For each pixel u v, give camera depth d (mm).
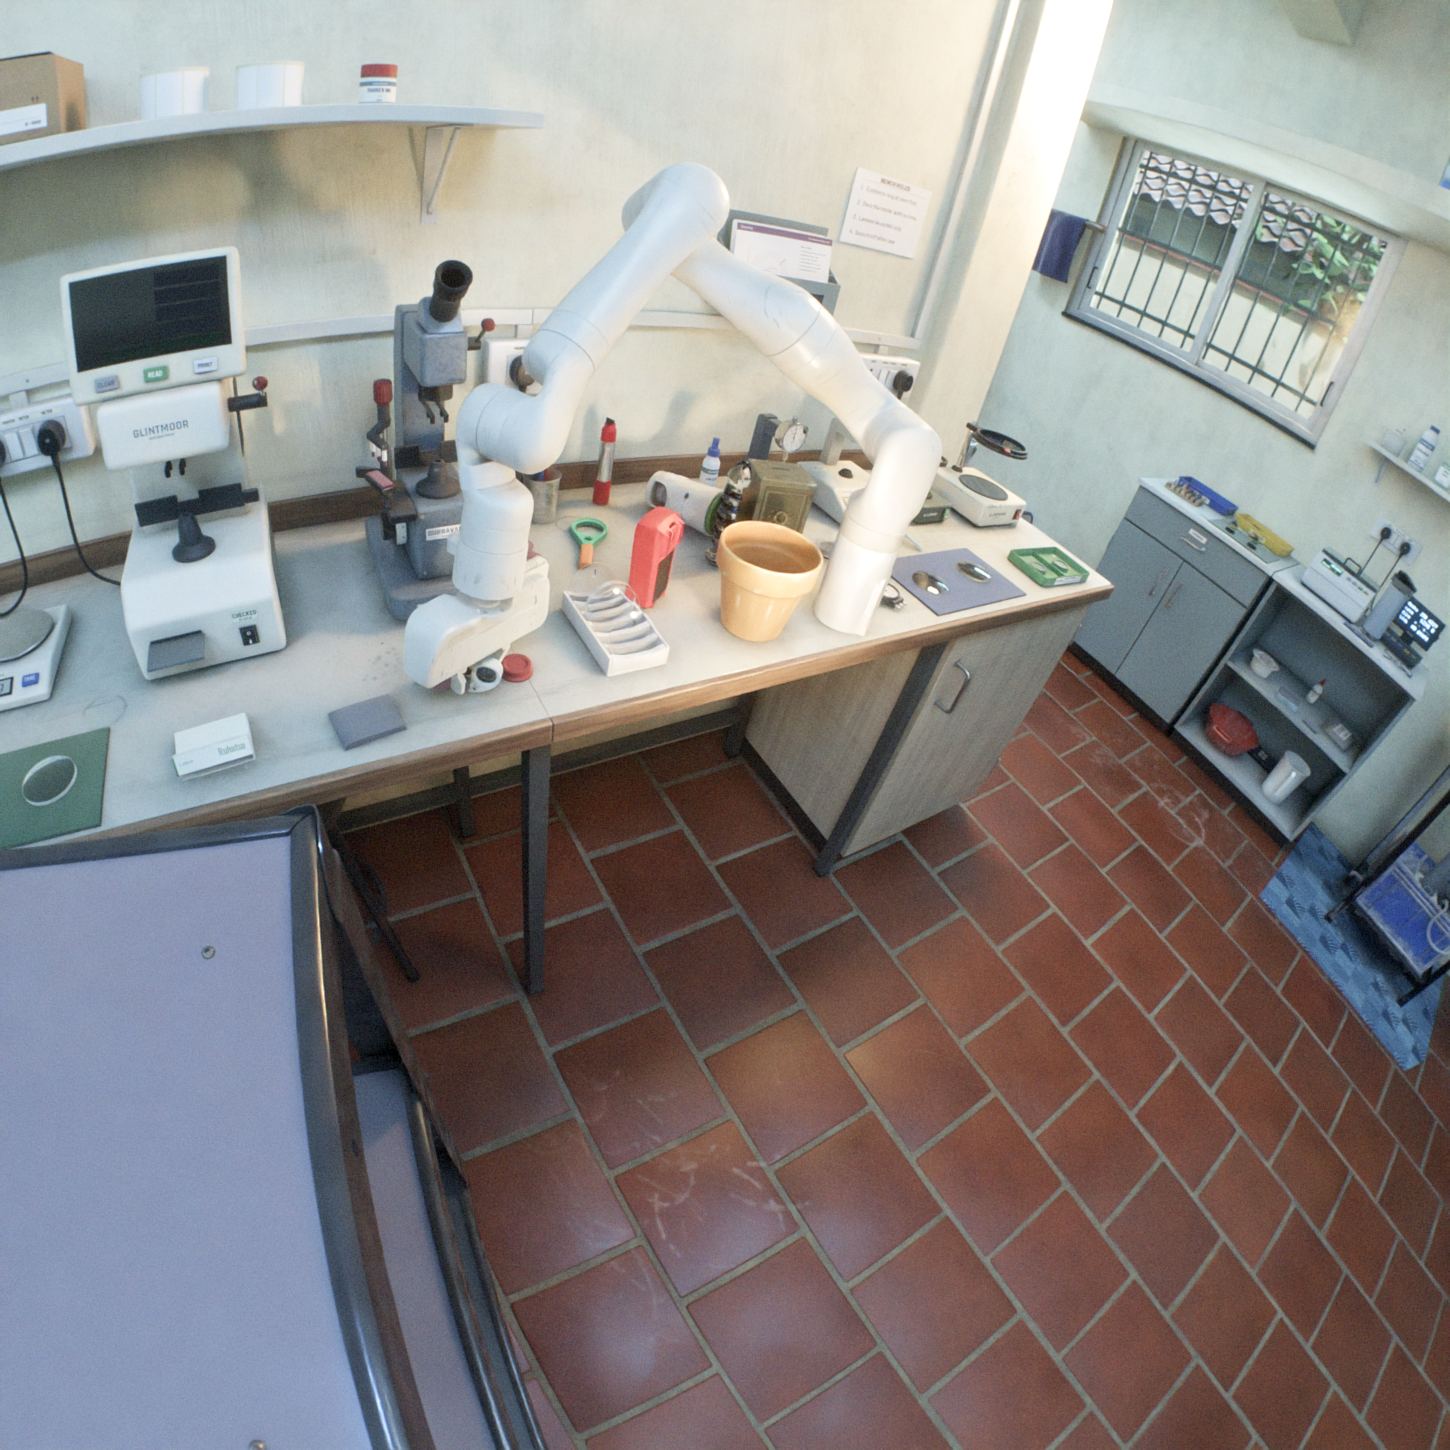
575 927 1478
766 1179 1139
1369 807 1987
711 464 1263
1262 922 1782
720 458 1355
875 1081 1315
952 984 1514
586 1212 1047
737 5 753
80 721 652
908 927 1618
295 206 707
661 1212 1068
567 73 745
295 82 524
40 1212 172
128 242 613
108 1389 134
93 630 762
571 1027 1308
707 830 1742
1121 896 1788
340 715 733
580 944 1450
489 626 742
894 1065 1347
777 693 1735
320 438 949
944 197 1160
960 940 1609
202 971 276
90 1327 149
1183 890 1839
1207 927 1741
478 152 776
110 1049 235
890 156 1050
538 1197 1052
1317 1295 914
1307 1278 950
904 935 1599
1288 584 1835
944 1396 843
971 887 1738
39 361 634
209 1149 220
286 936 302
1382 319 1529
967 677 1256
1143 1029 1467
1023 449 1419
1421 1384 689
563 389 596
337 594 903
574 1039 1292
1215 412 2234
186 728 683
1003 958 1587
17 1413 112
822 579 1040
